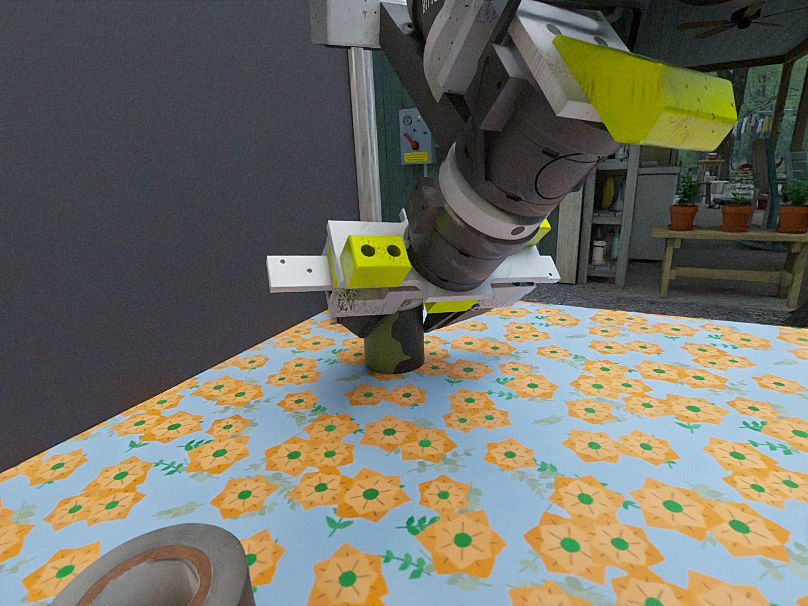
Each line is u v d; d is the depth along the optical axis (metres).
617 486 0.208
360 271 0.212
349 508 0.202
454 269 0.231
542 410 0.274
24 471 0.239
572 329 0.401
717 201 8.284
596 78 0.140
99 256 0.271
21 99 0.230
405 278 0.241
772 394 0.280
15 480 0.232
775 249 4.345
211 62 0.327
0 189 0.226
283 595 0.162
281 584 0.167
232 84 0.346
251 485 0.220
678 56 7.490
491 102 0.158
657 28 5.760
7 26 0.222
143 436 0.266
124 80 0.274
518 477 0.217
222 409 0.292
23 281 0.238
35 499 0.217
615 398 0.284
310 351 0.379
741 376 0.304
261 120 0.376
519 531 0.185
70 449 0.256
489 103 0.159
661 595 0.156
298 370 0.344
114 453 0.251
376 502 0.205
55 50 0.241
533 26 0.156
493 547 0.178
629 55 0.129
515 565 0.170
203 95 0.324
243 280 0.376
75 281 0.261
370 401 0.294
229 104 0.345
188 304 0.331
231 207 0.357
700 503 0.196
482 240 0.206
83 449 0.256
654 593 0.157
